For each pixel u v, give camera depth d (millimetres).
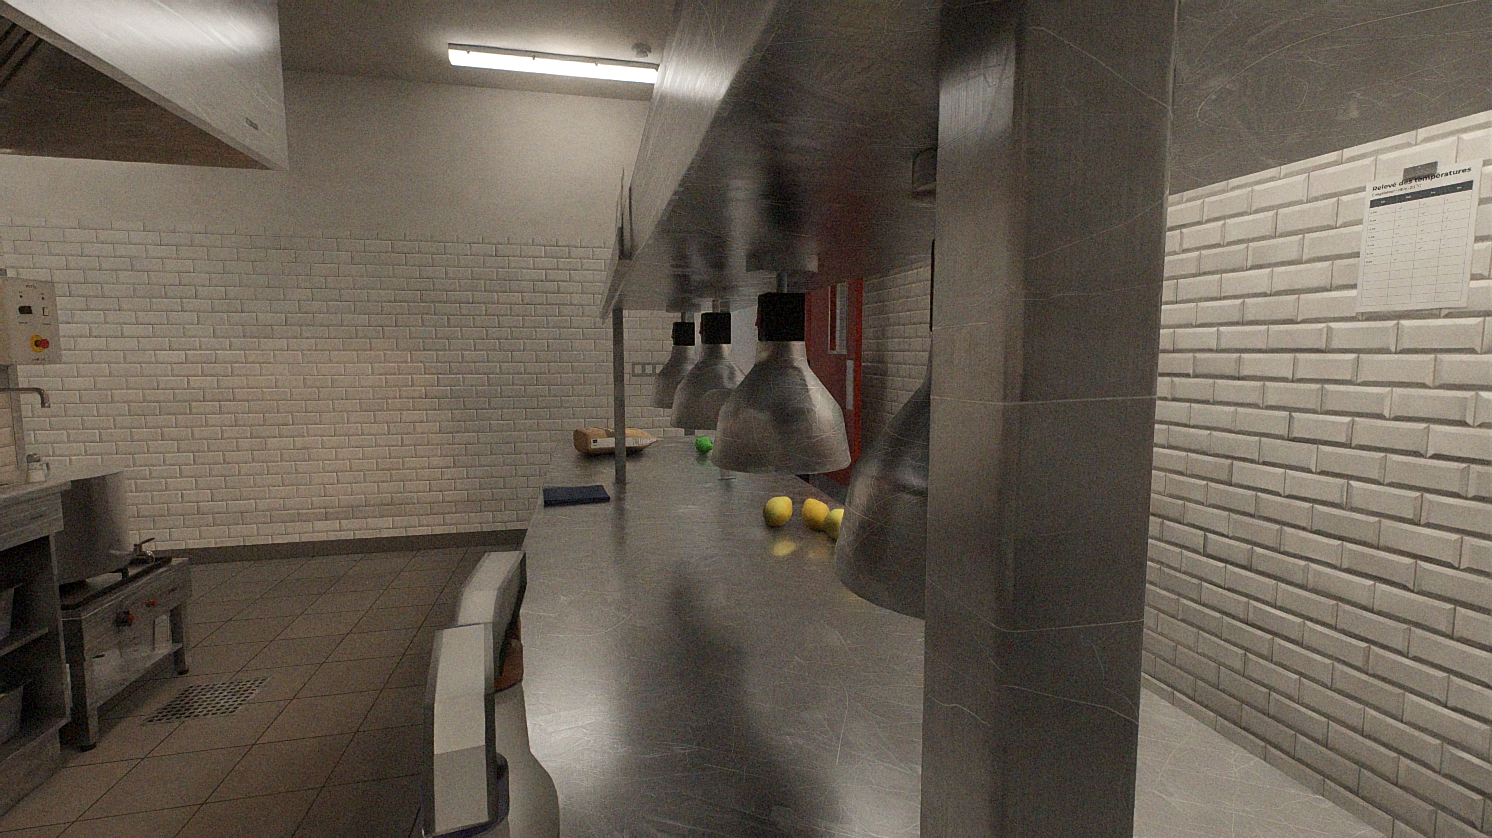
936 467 139
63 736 2322
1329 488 1700
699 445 2534
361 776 2092
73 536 2299
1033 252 112
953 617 133
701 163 429
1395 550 1566
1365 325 1615
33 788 2040
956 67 128
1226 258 1956
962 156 127
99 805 1971
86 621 2199
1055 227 112
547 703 753
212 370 4087
